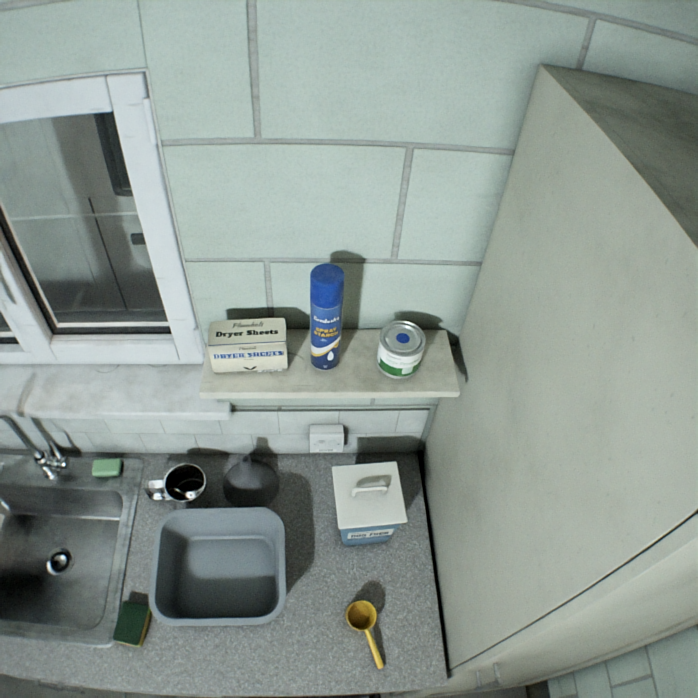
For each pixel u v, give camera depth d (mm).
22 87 675
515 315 757
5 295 1007
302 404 1224
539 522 662
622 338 478
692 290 373
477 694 1765
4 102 687
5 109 697
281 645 1068
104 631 1040
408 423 1304
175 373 1241
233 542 1212
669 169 453
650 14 568
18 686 1603
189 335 1148
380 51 617
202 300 944
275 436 1316
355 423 1289
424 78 649
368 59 625
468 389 997
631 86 620
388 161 747
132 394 1191
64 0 519
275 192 777
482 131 714
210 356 886
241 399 1195
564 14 577
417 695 1527
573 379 579
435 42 610
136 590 1115
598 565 506
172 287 1033
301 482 1337
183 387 1216
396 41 608
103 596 1244
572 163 564
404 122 699
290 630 1092
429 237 863
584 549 539
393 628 1110
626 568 456
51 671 963
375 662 1058
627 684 1144
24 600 1202
